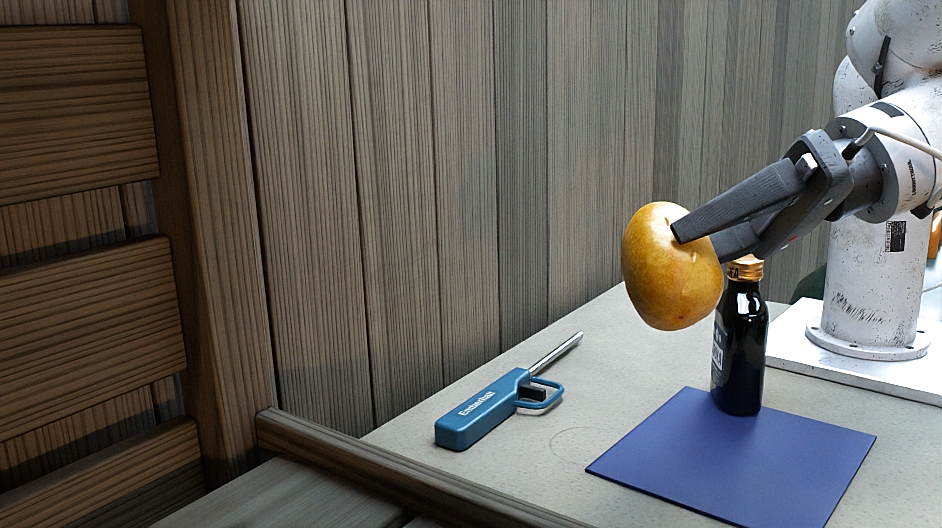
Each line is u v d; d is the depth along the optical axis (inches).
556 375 31.07
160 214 18.56
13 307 15.56
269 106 22.65
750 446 24.89
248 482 18.19
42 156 15.62
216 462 19.85
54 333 16.35
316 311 25.40
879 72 20.52
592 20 38.02
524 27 33.15
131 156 17.25
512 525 15.38
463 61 30.00
